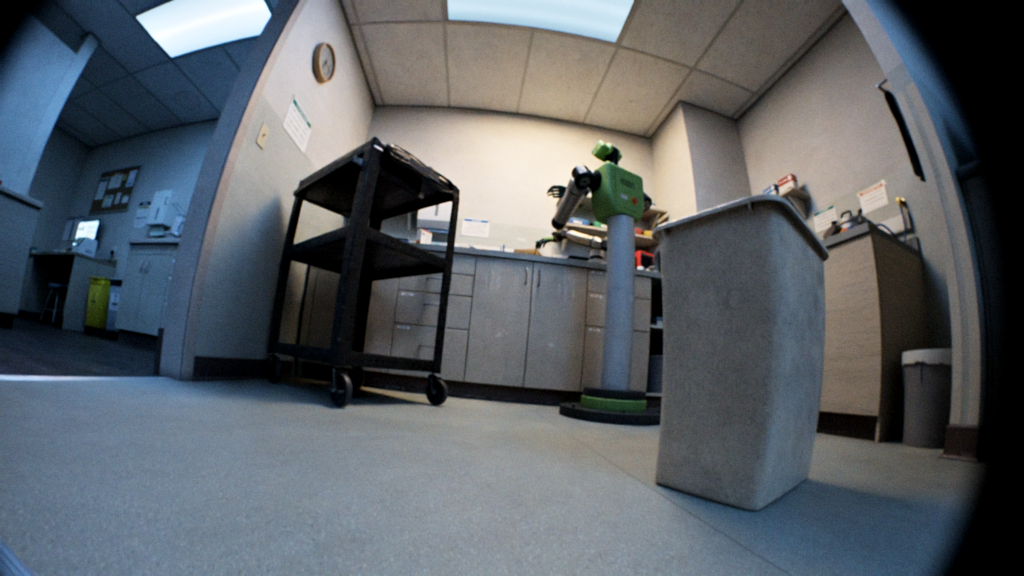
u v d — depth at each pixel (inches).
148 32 62.76
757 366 17.73
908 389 26.79
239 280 58.02
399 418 45.69
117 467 12.57
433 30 80.19
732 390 19.16
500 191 111.99
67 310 85.60
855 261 37.34
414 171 58.90
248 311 62.12
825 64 48.97
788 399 17.19
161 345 44.27
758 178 84.39
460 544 13.97
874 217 44.76
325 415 40.18
